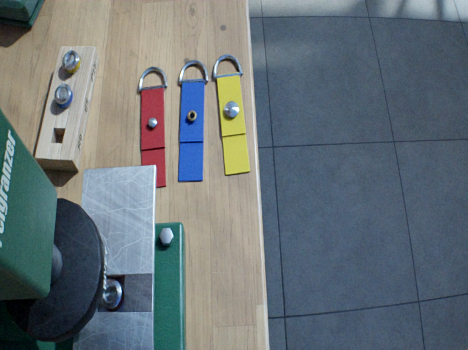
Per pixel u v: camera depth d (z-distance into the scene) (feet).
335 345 4.035
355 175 4.627
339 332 4.076
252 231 1.314
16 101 1.472
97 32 1.569
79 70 1.429
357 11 5.401
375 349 4.015
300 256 4.331
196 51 1.535
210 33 1.562
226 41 1.550
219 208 1.338
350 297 4.190
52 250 0.730
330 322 4.110
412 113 4.896
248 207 1.340
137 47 1.543
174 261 1.208
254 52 5.156
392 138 4.782
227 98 1.457
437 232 4.408
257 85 4.999
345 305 4.164
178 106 1.459
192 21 1.582
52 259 0.797
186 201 1.346
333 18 5.352
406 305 4.153
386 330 4.074
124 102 1.465
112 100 1.468
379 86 5.014
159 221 1.324
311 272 4.277
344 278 4.254
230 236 1.309
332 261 4.313
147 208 1.121
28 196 0.639
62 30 1.577
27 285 0.634
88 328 1.016
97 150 1.404
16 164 0.600
